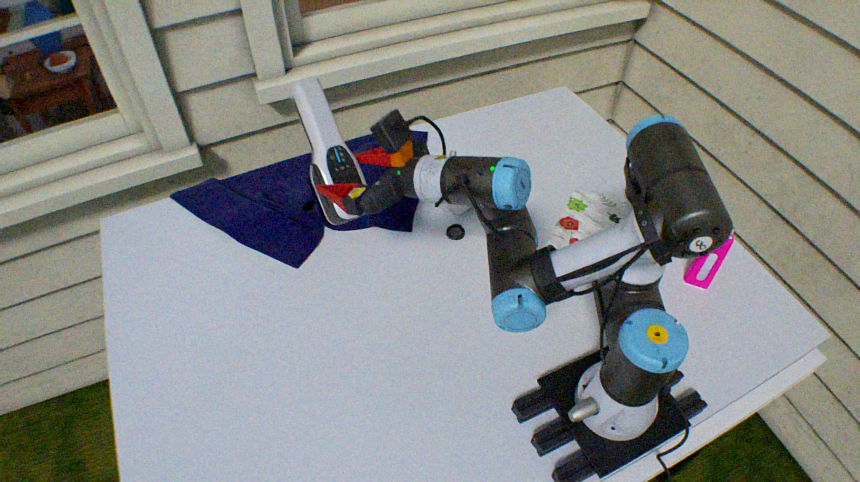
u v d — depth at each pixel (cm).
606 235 57.5
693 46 155.1
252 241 110.1
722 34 142.8
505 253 64.5
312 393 87.9
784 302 98.9
